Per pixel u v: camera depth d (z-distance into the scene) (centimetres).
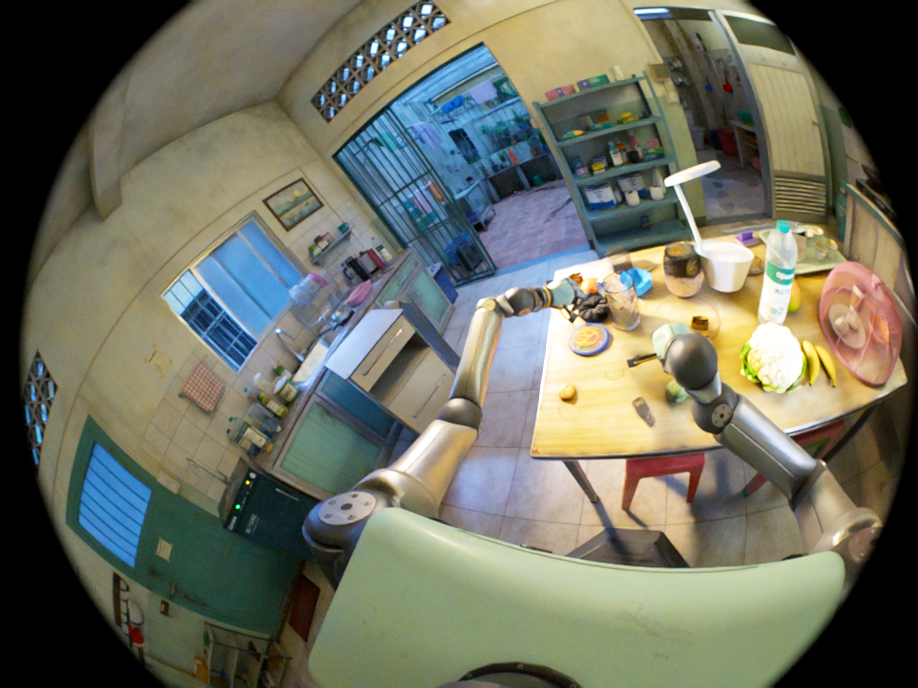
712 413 25.8
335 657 8.5
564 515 111.9
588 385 69.0
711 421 26.0
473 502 141.4
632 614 6.0
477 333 62.3
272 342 182.2
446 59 132.7
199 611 64.9
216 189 134.2
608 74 112.0
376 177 291.6
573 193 203.8
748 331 47.7
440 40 118.0
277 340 186.0
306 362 195.0
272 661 79.5
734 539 57.8
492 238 389.0
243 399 156.4
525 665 6.1
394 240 296.7
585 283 89.0
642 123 115.4
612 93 123.9
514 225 382.5
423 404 154.8
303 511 133.7
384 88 159.1
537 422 70.3
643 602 6.2
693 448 43.4
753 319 48.0
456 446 43.9
